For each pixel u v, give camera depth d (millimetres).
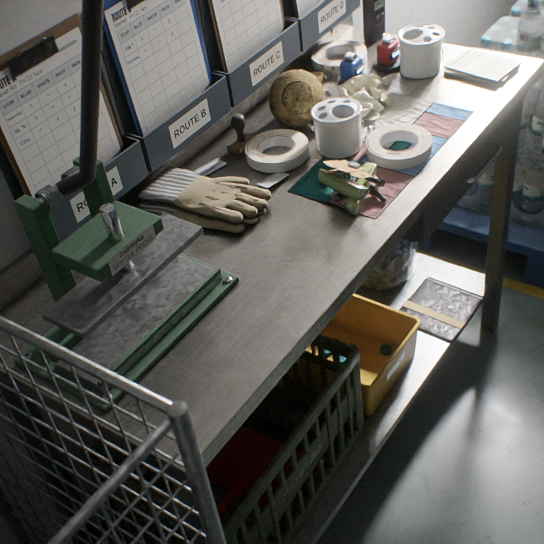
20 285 1445
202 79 1661
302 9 1877
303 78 1723
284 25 1839
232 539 1514
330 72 1926
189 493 1227
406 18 2372
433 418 2215
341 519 2018
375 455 1948
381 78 1893
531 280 2543
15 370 1315
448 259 2690
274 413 2045
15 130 1330
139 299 1364
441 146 1657
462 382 2298
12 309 1426
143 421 908
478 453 2119
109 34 1436
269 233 1508
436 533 1966
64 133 1411
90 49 966
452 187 1733
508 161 2014
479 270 2634
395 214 1509
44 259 1248
